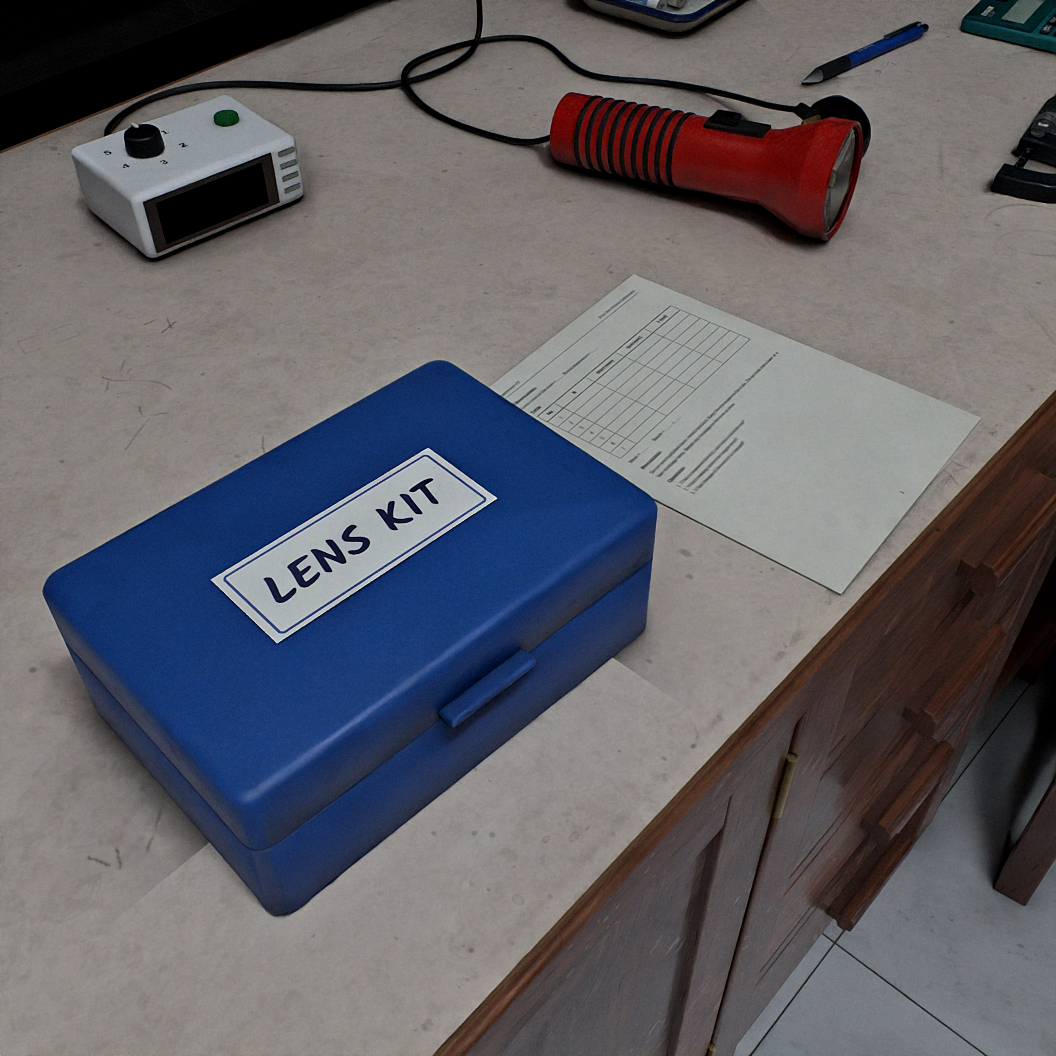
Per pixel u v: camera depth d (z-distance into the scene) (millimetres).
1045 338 628
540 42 890
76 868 414
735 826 629
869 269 675
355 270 679
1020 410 586
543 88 841
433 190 742
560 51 884
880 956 1266
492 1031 380
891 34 871
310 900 405
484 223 714
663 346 623
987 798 1401
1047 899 1311
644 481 550
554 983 408
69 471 559
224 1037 372
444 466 448
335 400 596
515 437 460
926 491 546
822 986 1243
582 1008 599
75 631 397
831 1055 1194
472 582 407
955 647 885
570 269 678
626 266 680
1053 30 879
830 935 1283
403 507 432
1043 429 589
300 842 377
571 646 442
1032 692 1510
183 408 592
